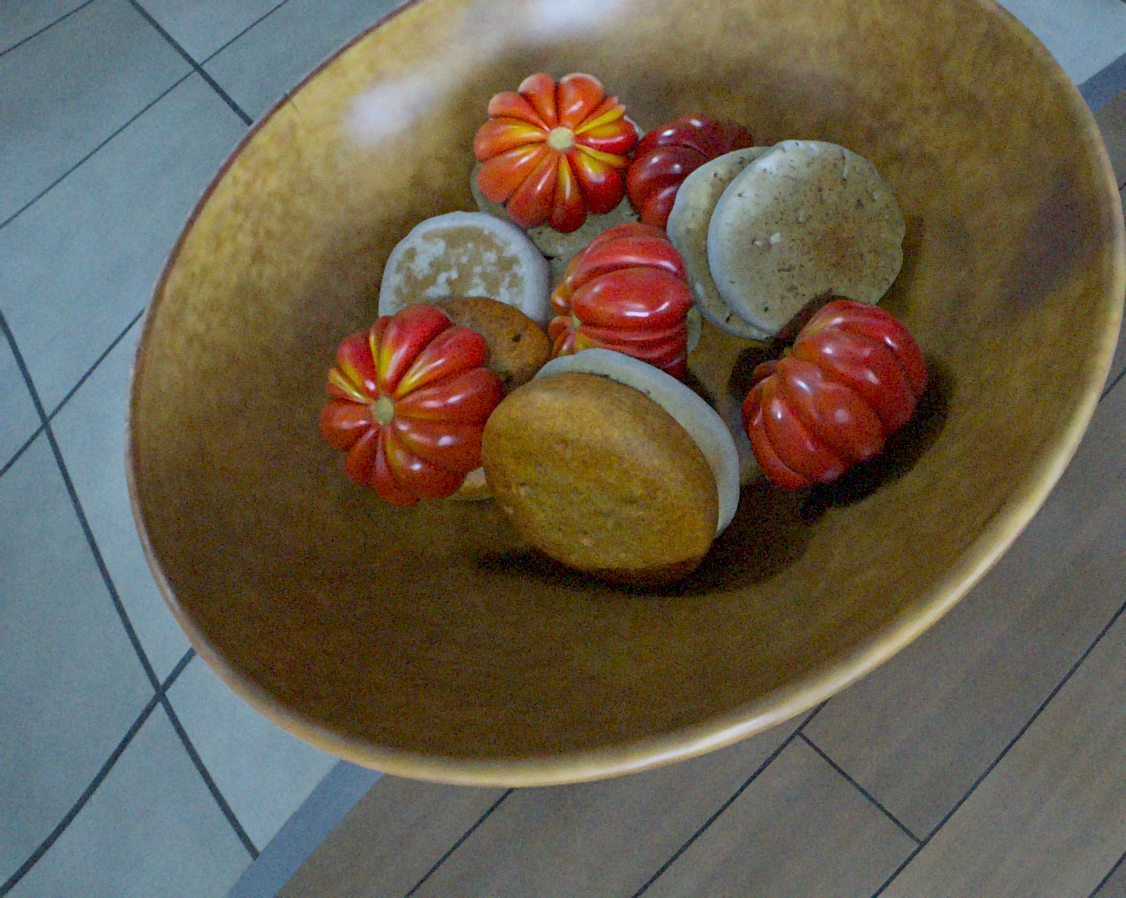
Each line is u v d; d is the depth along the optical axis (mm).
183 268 328
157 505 285
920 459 377
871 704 418
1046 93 342
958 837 396
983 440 342
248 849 391
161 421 310
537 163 400
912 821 399
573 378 331
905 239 449
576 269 380
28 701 415
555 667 346
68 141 599
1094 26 584
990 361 371
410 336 338
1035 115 354
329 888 386
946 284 421
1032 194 365
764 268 398
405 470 351
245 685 247
